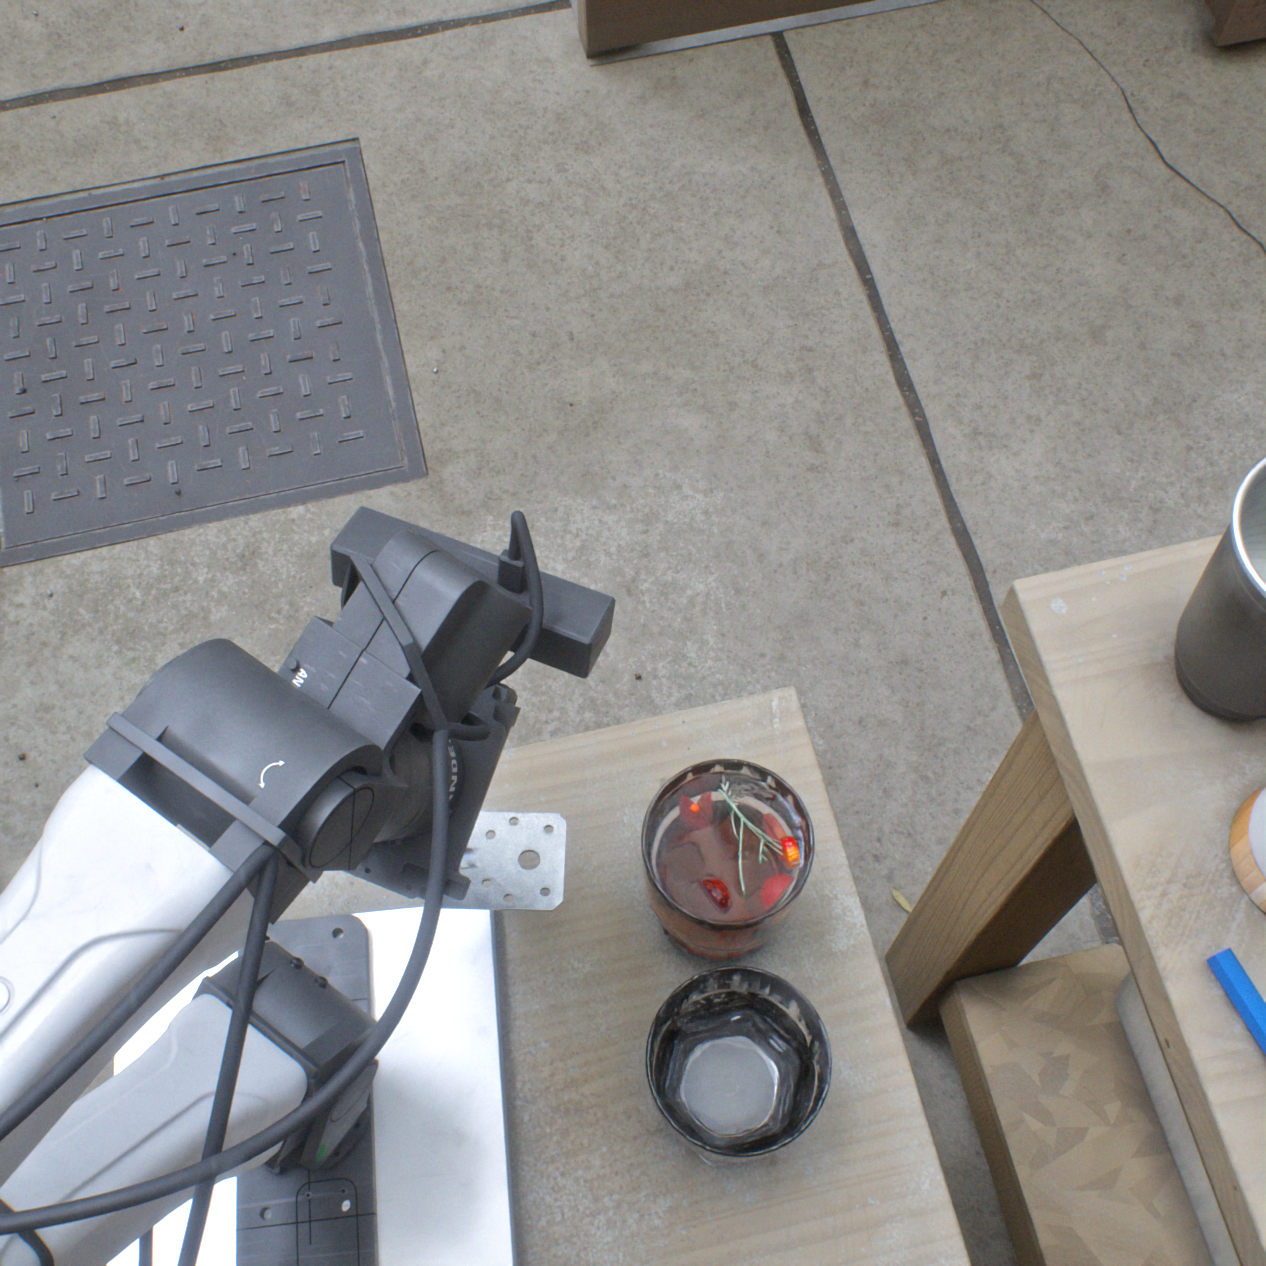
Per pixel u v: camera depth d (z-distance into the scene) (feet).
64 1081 1.433
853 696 5.231
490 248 6.037
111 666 5.308
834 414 5.695
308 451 5.661
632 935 2.829
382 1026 1.541
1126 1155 3.972
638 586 5.415
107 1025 1.448
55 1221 1.400
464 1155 2.629
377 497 5.567
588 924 2.839
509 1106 2.705
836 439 5.650
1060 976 4.165
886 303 5.909
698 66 6.424
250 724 1.621
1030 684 2.669
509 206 6.123
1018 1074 4.059
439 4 6.584
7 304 5.950
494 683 2.053
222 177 6.191
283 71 6.426
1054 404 5.709
